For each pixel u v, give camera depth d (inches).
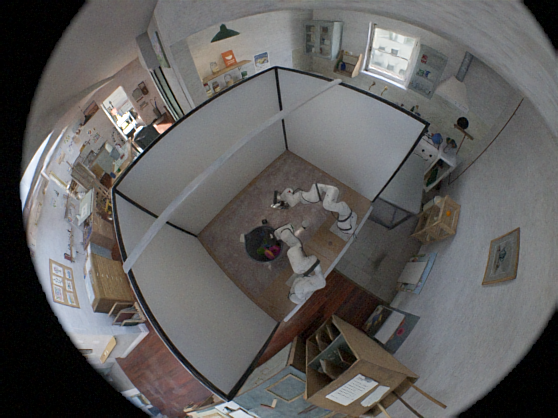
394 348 31.80
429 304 38.26
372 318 57.39
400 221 72.18
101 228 60.52
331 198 41.62
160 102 161.31
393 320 46.17
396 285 67.36
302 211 62.21
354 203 63.48
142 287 12.73
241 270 49.90
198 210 51.21
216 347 13.96
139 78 110.94
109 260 52.69
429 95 63.94
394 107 30.64
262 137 60.33
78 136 57.46
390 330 42.06
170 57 25.17
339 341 35.72
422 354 19.86
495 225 28.65
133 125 152.90
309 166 73.55
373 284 70.00
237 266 50.62
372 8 4.04
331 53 84.73
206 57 53.15
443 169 82.22
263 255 50.61
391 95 91.16
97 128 85.44
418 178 68.38
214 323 20.06
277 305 43.56
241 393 18.19
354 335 40.33
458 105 51.36
